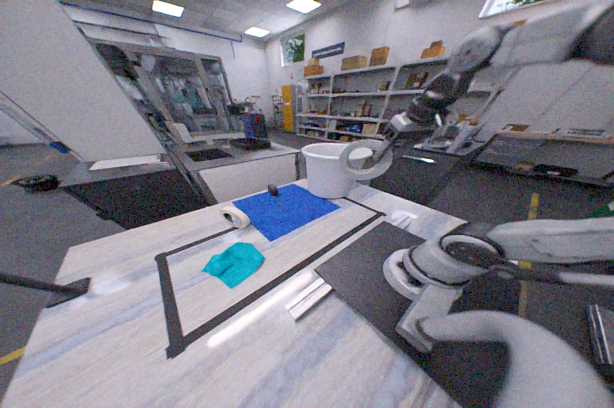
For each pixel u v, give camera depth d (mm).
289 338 307
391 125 254
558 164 2619
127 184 763
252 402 240
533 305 968
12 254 1252
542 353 79
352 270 391
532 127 2616
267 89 6799
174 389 251
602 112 2106
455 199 2070
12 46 627
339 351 291
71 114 802
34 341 299
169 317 335
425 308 251
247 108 6466
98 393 246
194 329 317
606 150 2272
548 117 2466
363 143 322
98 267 435
